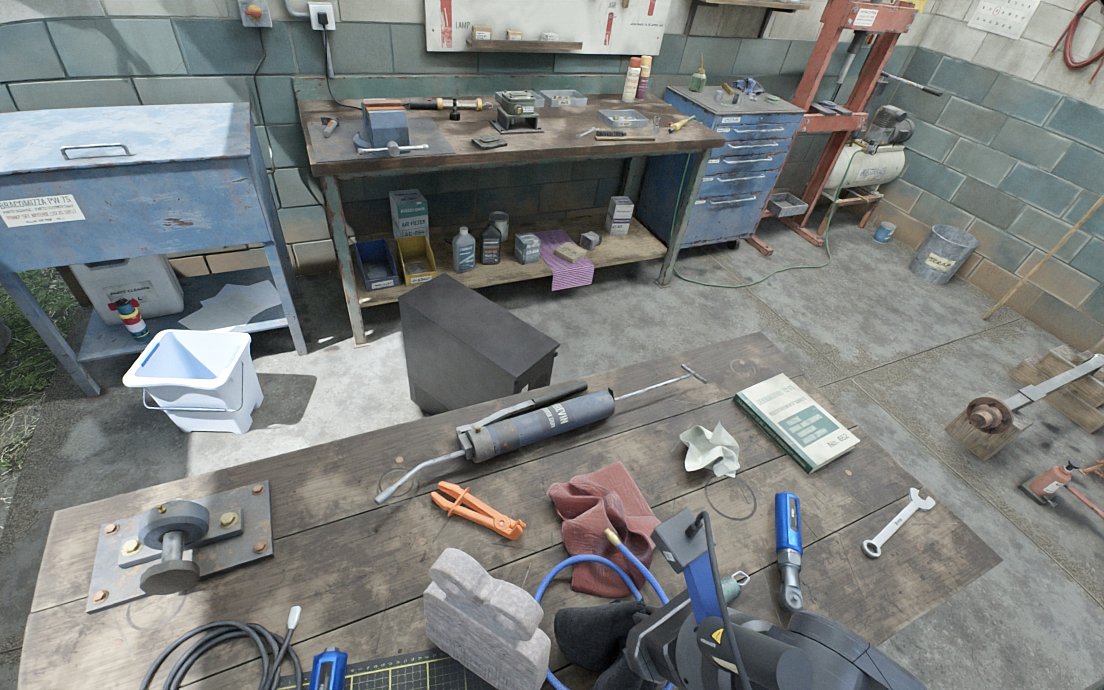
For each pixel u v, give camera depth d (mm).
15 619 1366
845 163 3358
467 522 843
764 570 836
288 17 1941
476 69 2359
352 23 2042
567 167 2927
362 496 857
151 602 699
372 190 2539
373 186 2528
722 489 948
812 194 3561
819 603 803
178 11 1795
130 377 1630
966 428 2251
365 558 780
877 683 363
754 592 806
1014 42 2945
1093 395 2394
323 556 774
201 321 2076
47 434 1810
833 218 3980
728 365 1214
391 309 2550
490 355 1581
